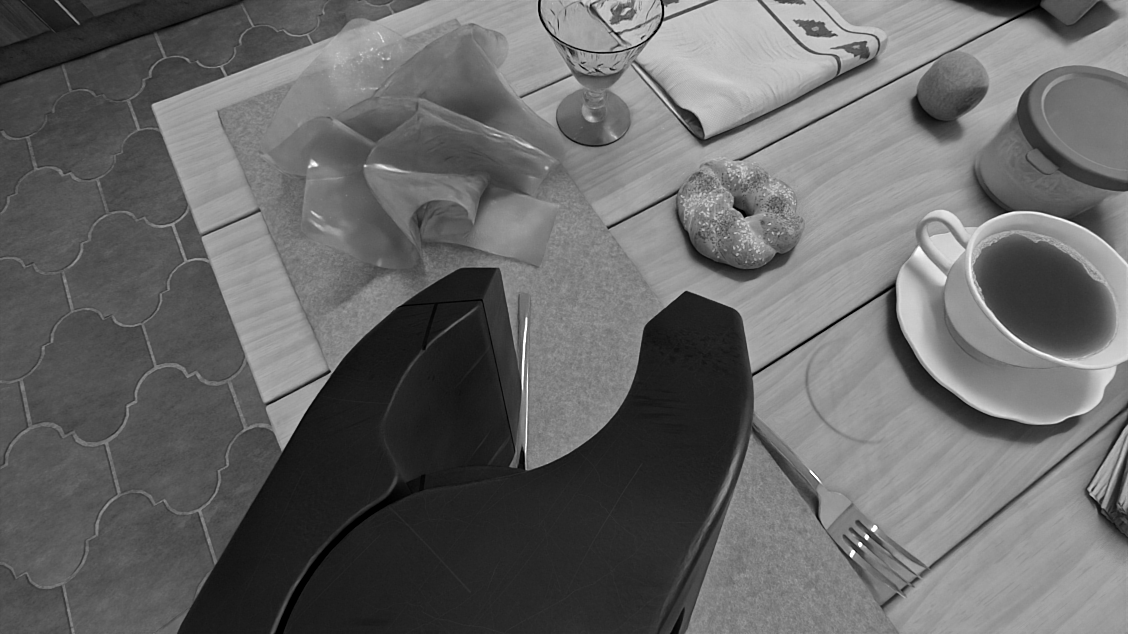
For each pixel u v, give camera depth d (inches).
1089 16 18.84
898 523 12.09
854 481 12.43
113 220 52.83
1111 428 13.05
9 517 42.03
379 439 3.63
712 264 14.63
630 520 3.10
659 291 14.28
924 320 13.63
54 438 44.48
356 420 3.77
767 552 11.65
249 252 14.52
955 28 18.48
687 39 17.80
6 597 39.86
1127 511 11.73
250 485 43.27
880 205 15.50
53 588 40.17
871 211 15.42
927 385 13.38
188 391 46.22
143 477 43.37
